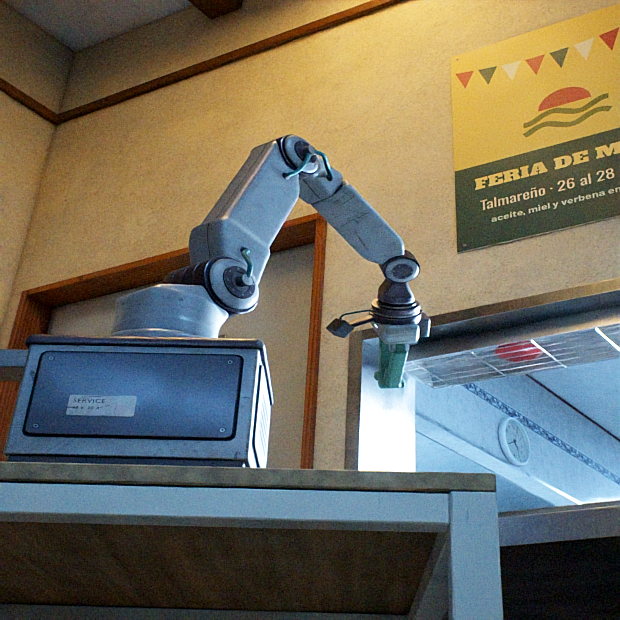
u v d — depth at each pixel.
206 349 0.962
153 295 1.042
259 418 0.952
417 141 2.473
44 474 0.704
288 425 2.310
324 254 2.420
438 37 2.638
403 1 2.790
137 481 0.700
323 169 1.371
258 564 0.926
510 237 2.172
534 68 2.402
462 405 5.198
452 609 0.650
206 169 2.827
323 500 0.692
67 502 0.693
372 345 2.242
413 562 0.900
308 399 2.205
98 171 3.086
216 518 0.687
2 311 2.930
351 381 2.178
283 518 0.686
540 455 5.827
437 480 0.698
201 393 0.932
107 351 0.962
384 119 2.573
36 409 0.924
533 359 2.124
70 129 3.294
